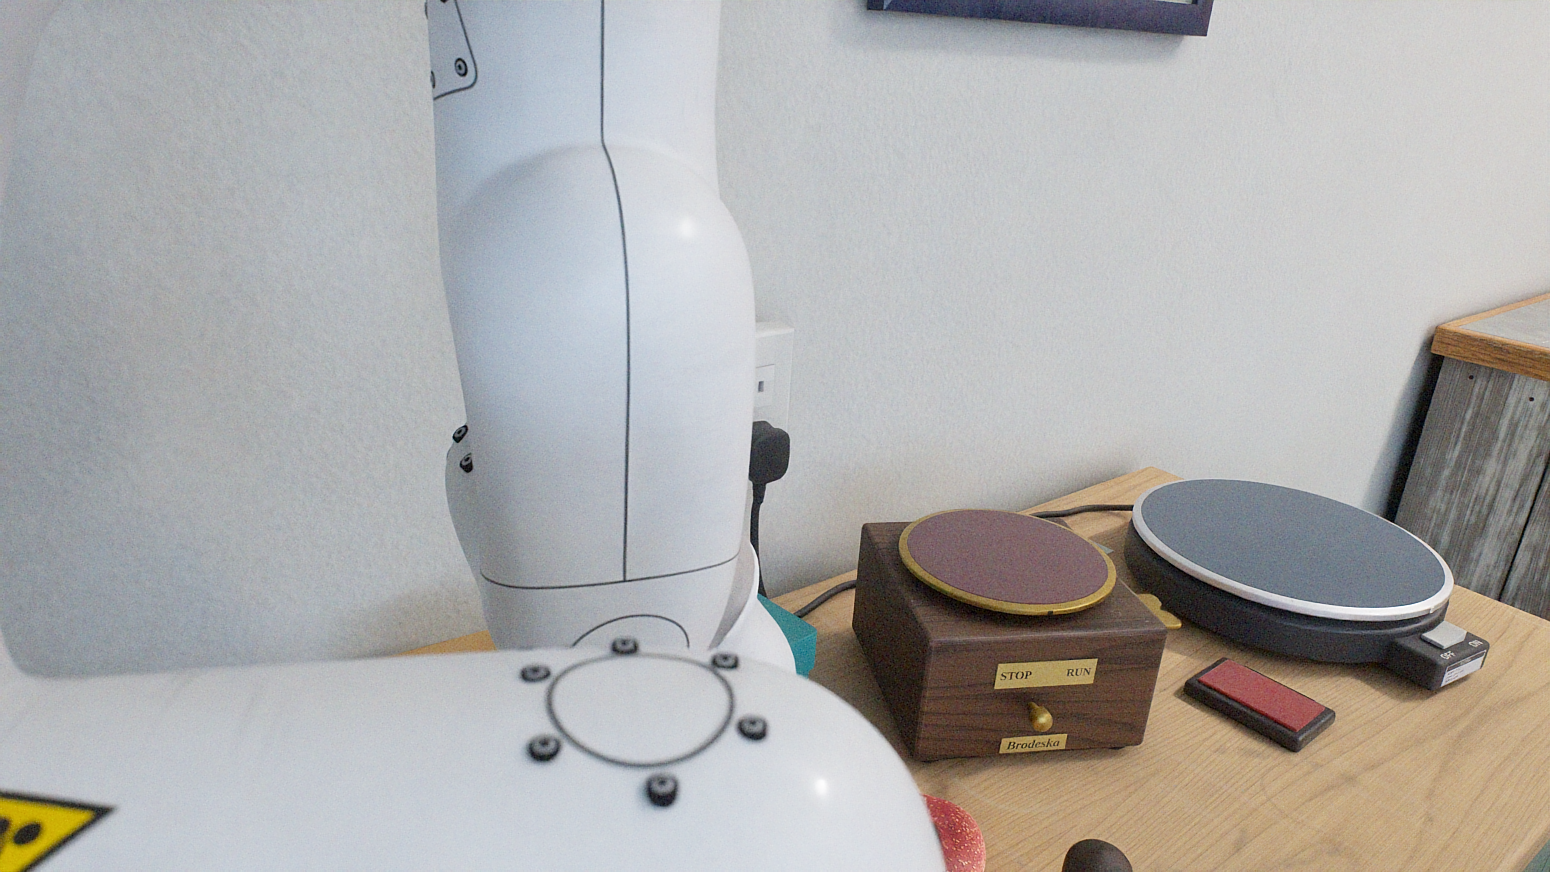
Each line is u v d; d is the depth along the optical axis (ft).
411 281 1.865
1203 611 2.536
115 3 1.474
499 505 0.887
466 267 0.847
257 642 1.901
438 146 0.934
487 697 0.414
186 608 1.803
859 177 2.448
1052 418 3.270
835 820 0.399
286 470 1.834
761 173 2.268
